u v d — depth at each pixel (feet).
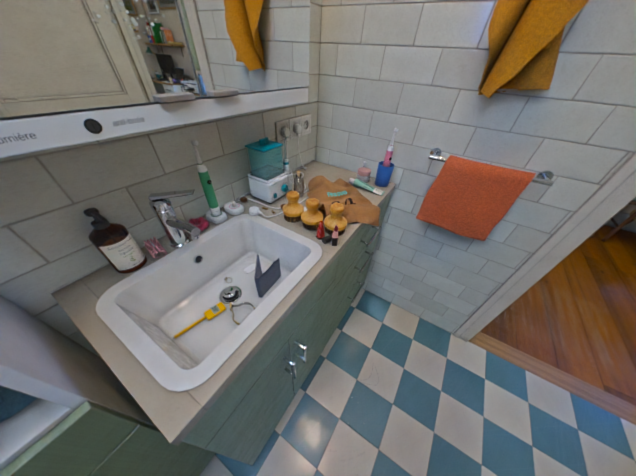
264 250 2.528
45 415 1.130
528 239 2.909
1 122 0.885
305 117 3.266
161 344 1.455
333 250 2.142
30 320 1.476
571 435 3.380
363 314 4.798
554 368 4.128
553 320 4.920
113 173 1.667
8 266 1.407
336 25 2.757
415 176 3.243
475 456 3.145
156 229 2.102
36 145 0.980
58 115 1.000
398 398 3.638
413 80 2.646
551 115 2.211
